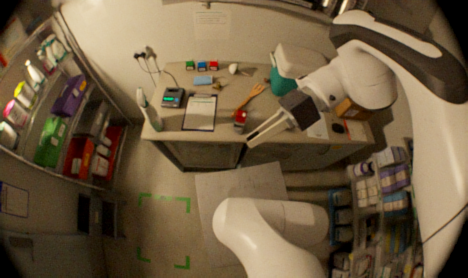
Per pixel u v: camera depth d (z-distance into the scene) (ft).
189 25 2.328
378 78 0.462
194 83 2.772
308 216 0.798
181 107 2.599
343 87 0.754
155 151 5.243
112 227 3.415
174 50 2.847
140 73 3.341
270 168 2.209
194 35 2.549
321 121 2.620
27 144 1.427
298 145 2.731
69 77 2.763
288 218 0.791
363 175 3.616
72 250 2.021
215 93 2.756
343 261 3.111
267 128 1.008
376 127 3.555
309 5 1.339
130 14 1.854
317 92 0.839
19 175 1.056
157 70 3.328
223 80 2.909
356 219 3.039
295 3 1.365
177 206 4.504
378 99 0.524
